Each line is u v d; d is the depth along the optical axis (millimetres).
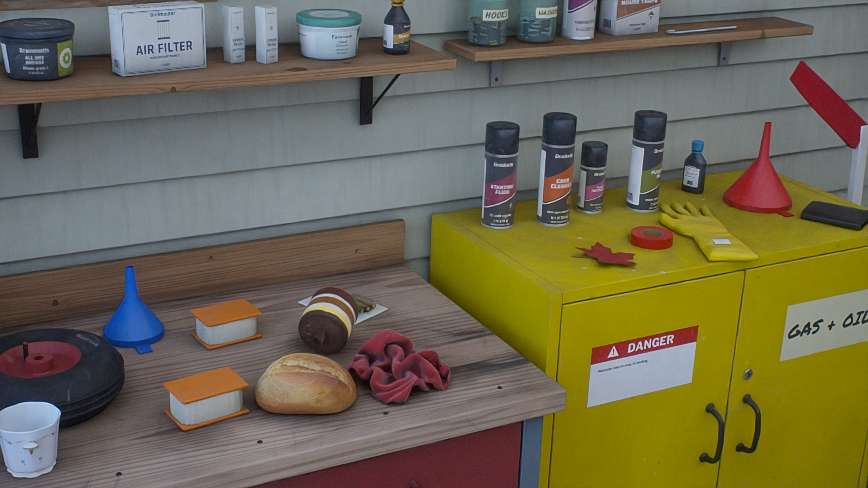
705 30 2408
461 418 1783
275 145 2159
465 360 1951
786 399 2378
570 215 2379
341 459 1702
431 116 2298
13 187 1960
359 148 2240
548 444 2110
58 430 1600
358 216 2300
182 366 1898
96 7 1934
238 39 1934
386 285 2238
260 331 2030
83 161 2004
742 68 2640
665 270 2116
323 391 1730
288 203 2210
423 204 2362
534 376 1906
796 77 2495
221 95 2077
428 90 2267
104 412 1752
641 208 2409
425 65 2014
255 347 1971
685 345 2190
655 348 2156
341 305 1942
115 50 1831
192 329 2029
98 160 2015
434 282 2390
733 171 2703
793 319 2307
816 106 2541
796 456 2453
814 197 2541
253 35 2067
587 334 2067
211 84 1846
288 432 1714
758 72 2665
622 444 2199
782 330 2304
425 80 2260
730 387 2290
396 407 1794
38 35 1744
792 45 2677
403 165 2307
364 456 1720
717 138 2668
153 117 2043
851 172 2673
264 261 2199
